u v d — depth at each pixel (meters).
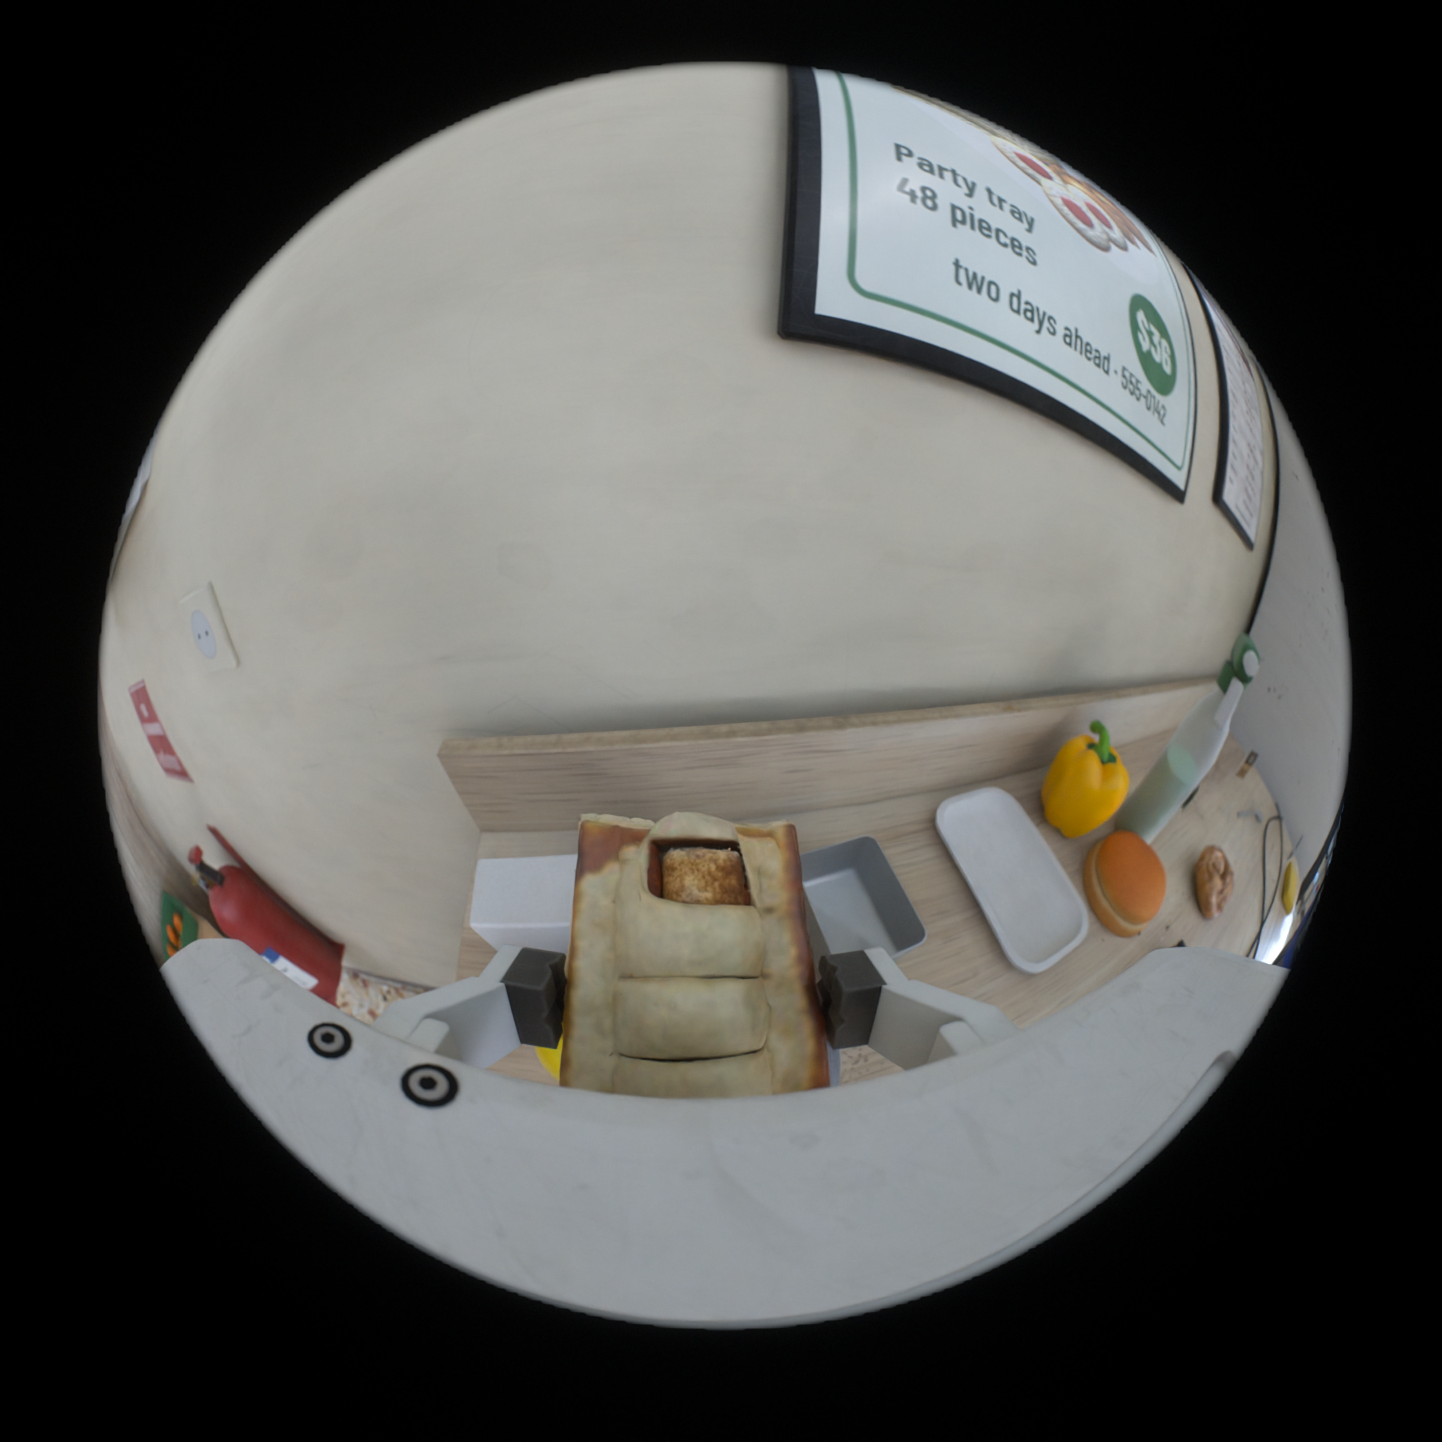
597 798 0.287
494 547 0.209
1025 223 0.084
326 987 0.469
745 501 0.219
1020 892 0.266
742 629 0.270
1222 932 0.162
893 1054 0.063
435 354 0.134
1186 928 0.193
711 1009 0.064
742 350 0.166
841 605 0.269
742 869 0.091
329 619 0.206
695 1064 0.058
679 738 0.268
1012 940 0.235
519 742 0.256
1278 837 0.203
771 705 0.315
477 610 0.230
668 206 0.107
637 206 0.105
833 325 0.150
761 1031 0.068
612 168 0.082
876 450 0.207
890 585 0.264
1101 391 0.161
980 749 0.327
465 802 0.272
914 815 0.334
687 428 0.189
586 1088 0.060
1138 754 0.392
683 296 0.144
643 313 0.147
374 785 0.306
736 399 0.183
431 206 0.063
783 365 0.173
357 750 0.278
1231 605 0.350
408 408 0.147
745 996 0.068
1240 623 0.393
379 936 0.545
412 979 0.740
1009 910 0.255
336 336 0.099
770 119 0.058
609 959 0.078
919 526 0.240
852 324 0.149
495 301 0.125
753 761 0.285
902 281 0.132
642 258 0.127
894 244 0.117
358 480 0.161
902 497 0.226
